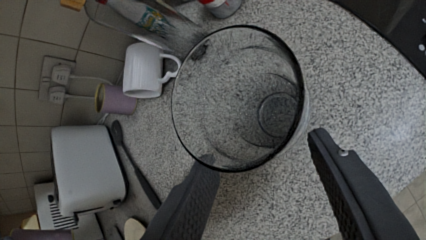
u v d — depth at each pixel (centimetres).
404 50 12.0
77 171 35.8
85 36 33.7
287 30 21.1
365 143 15.7
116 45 40.9
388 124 14.1
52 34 27.8
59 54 32.4
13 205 55.9
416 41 10.9
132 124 43.9
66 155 36.2
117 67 46.5
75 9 13.5
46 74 33.0
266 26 22.9
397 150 13.4
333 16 17.3
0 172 40.0
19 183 50.7
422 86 11.3
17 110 33.3
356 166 5.4
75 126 44.0
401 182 12.8
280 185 21.8
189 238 7.4
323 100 18.8
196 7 31.3
